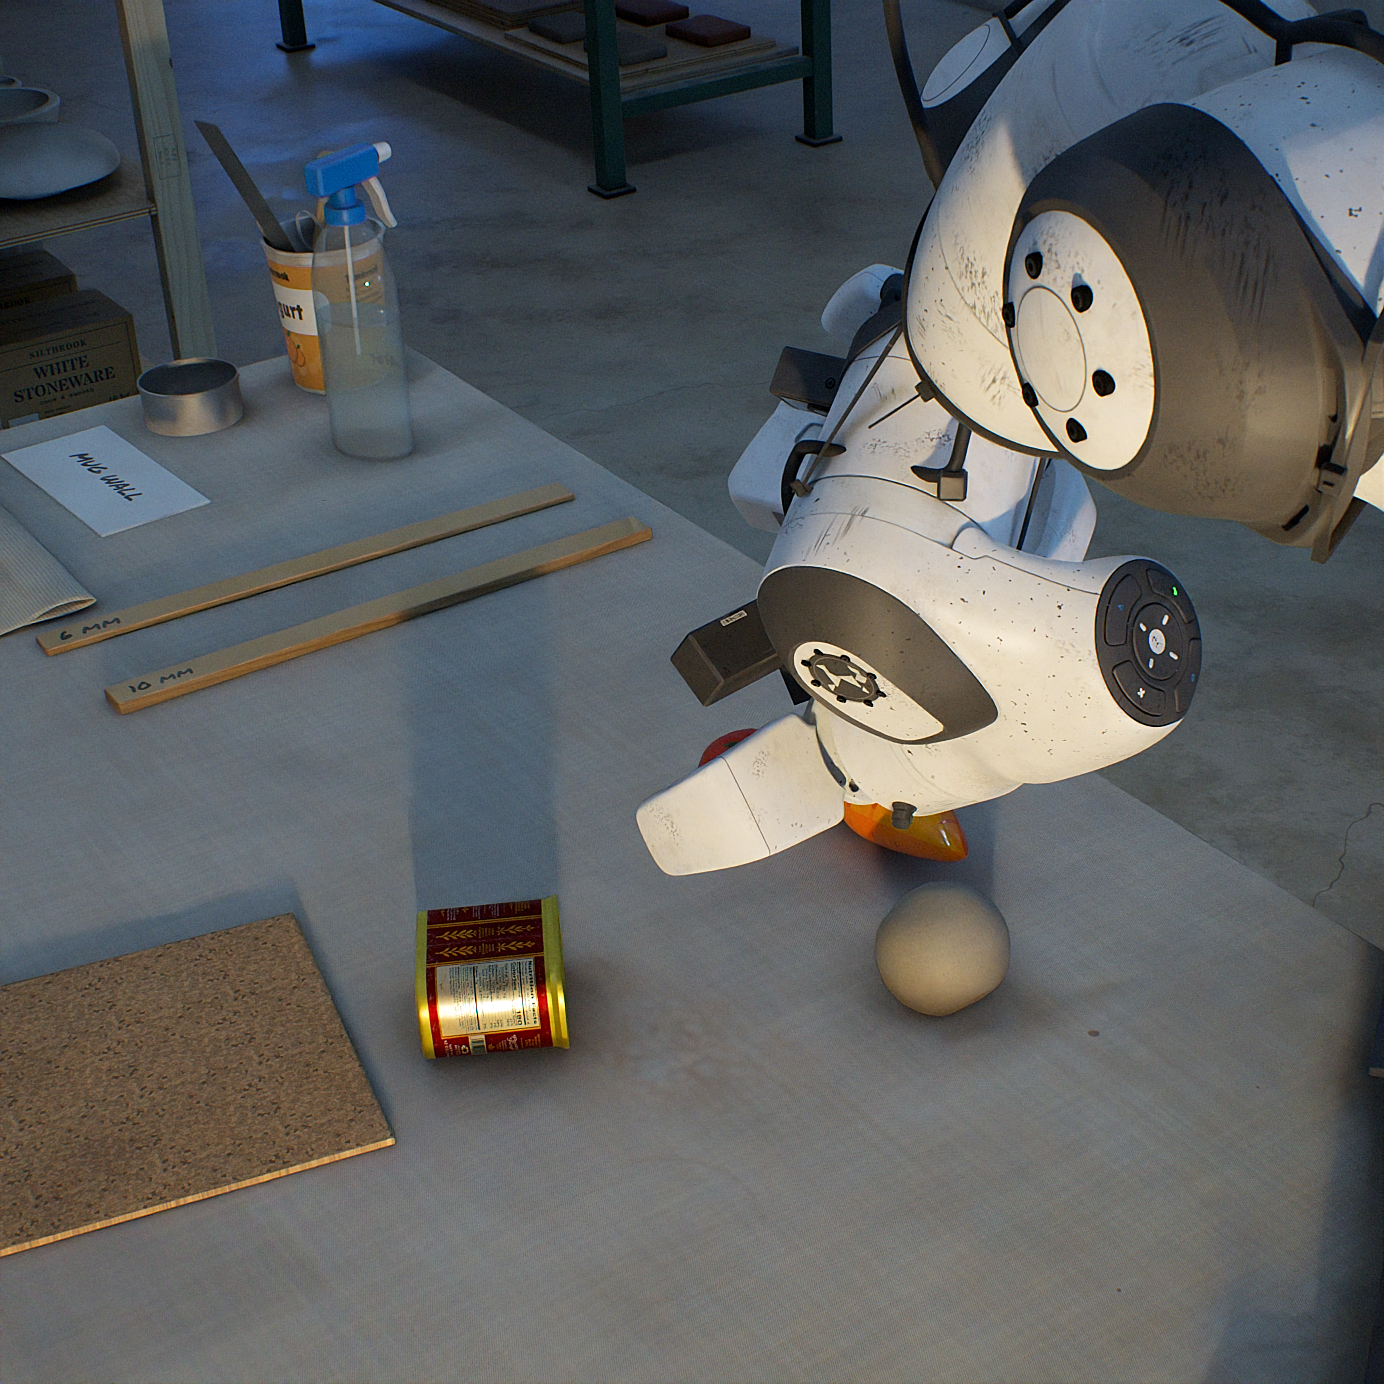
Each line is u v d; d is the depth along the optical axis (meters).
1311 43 0.689
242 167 2.123
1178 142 0.590
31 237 3.688
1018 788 1.615
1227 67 0.676
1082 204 0.595
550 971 1.367
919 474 0.983
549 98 6.001
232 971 1.467
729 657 1.130
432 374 2.306
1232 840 2.988
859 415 1.010
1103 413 0.604
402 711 1.744
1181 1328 1.180
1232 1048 1.366
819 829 1.128
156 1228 1.277
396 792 1.647
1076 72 0.690
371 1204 1.285
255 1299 1.227
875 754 1.085
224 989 1.452
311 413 2.236
